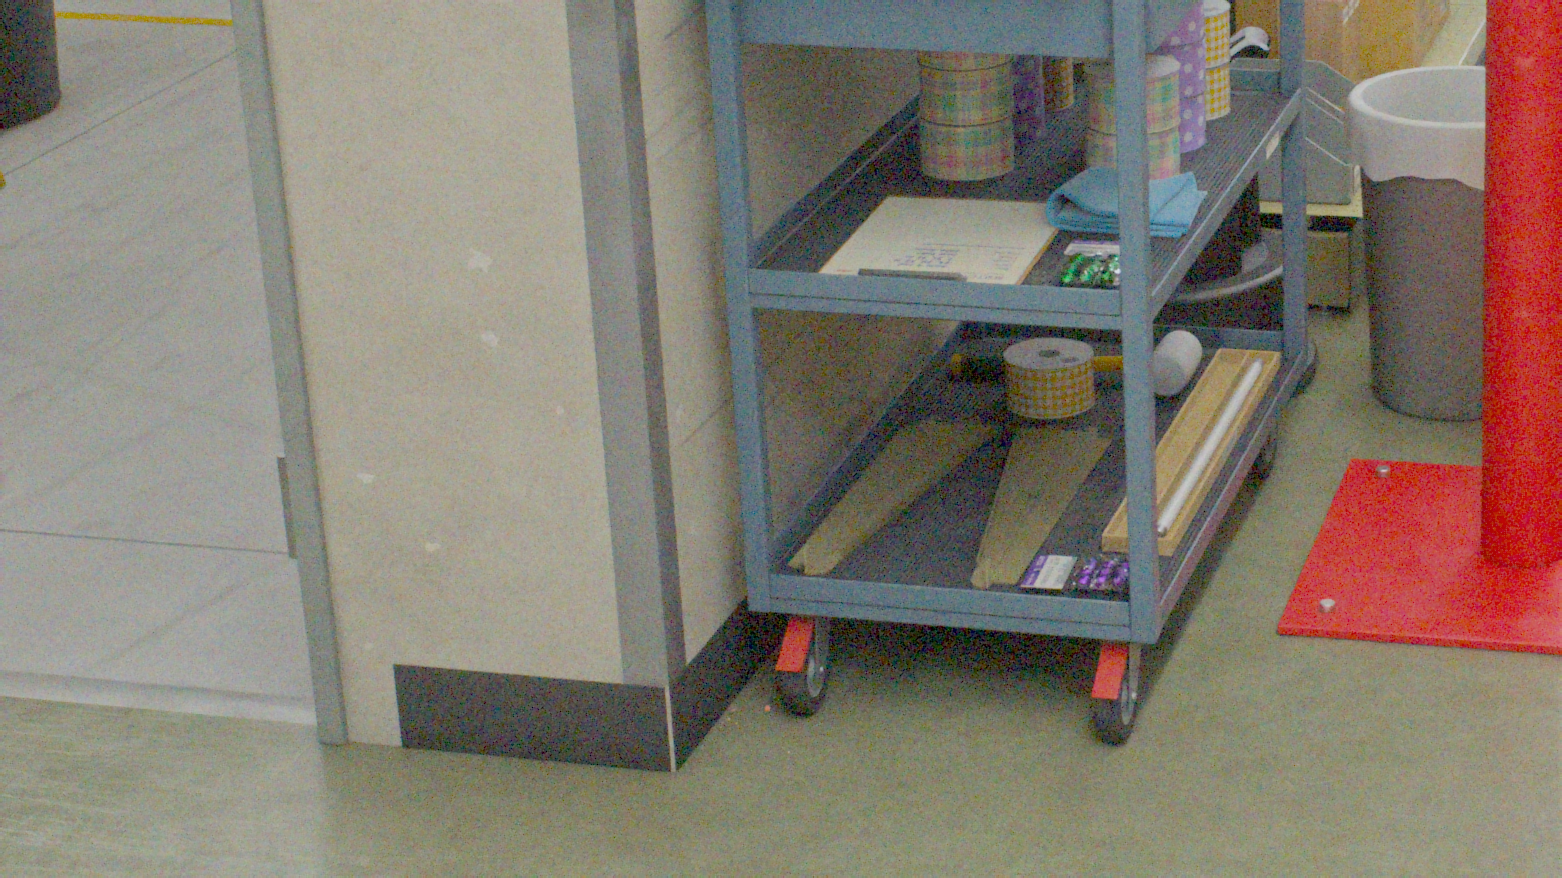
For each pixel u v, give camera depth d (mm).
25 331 4868
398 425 3464
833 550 3693
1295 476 4268
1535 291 3841
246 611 3933
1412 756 3535
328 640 3558
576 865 3344
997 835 3388
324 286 3428
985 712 3650
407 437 3467
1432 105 4536
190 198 5464
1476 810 3420
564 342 3388
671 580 3485
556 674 3523
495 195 3350
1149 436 3430
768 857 3353
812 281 3454
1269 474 4275
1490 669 3729
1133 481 3449
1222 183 3800
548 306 3378
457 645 3539
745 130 3438
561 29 3272
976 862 3336
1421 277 4370
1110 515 3782
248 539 4134
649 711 3509
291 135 3378
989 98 3803
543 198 3339
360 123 3356
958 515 3789
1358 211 4807
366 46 3326
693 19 3461
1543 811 3416
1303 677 3718
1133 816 3421
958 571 3643
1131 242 3361
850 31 3386
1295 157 4159
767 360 3739
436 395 3442
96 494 4279
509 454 3446
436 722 3574
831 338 3951
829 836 3392
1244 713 3637
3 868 3358
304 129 3373
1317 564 3977
